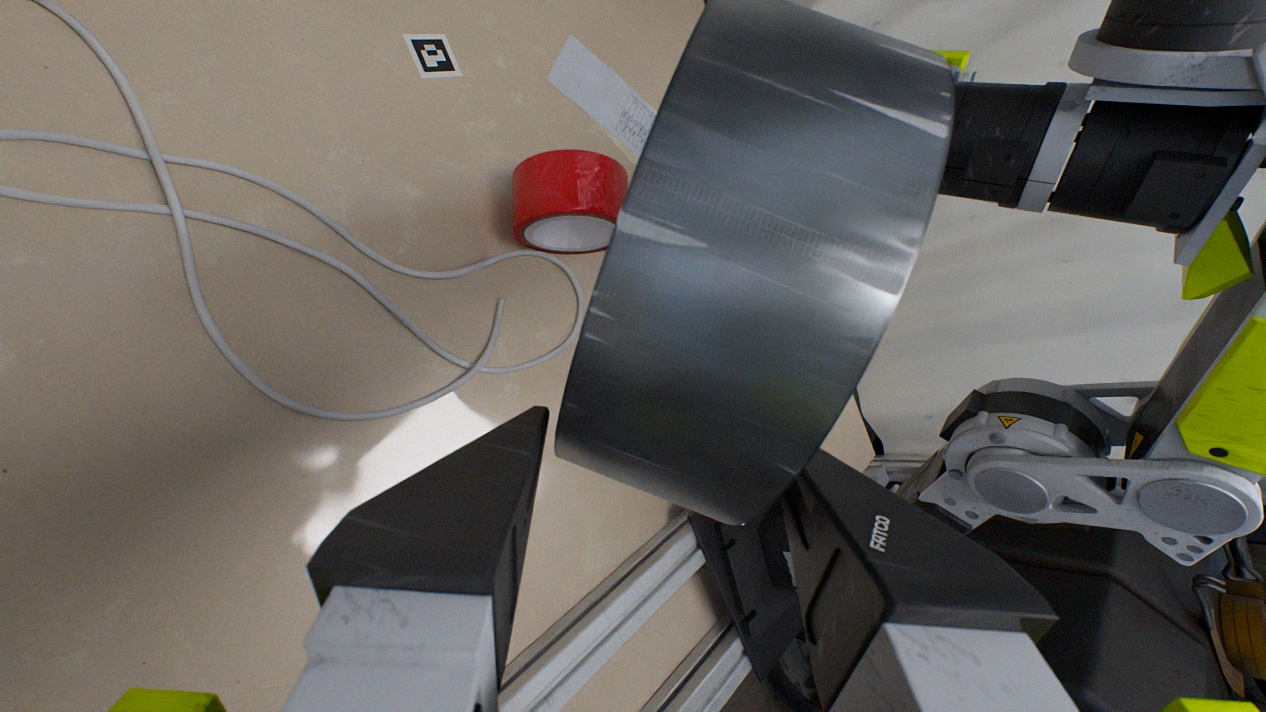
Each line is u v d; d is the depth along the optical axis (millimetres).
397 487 89
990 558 86
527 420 121
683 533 519
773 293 83
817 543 100
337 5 432
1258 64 165
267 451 357
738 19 92
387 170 435
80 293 315
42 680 283
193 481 332
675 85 85
